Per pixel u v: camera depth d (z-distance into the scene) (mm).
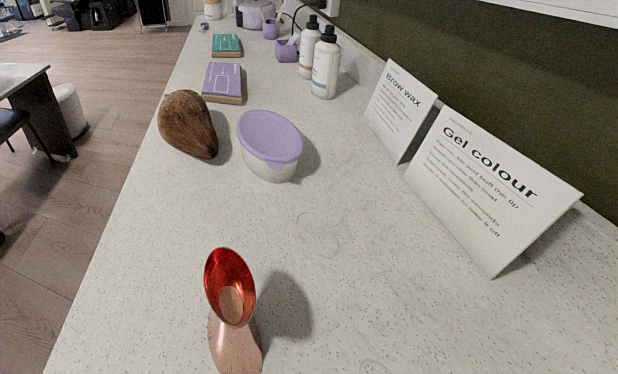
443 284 208
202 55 745
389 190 288
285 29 850
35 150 1520
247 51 723
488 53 257
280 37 788
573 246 185
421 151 273
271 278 229
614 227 172
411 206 268
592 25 182
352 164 327
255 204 296
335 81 443
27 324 760
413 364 173
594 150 184
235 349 172
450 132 243
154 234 281
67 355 202
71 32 4387
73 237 989
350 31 549
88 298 235
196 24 1078
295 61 612
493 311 190
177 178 347
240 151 376
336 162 333
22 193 1231
